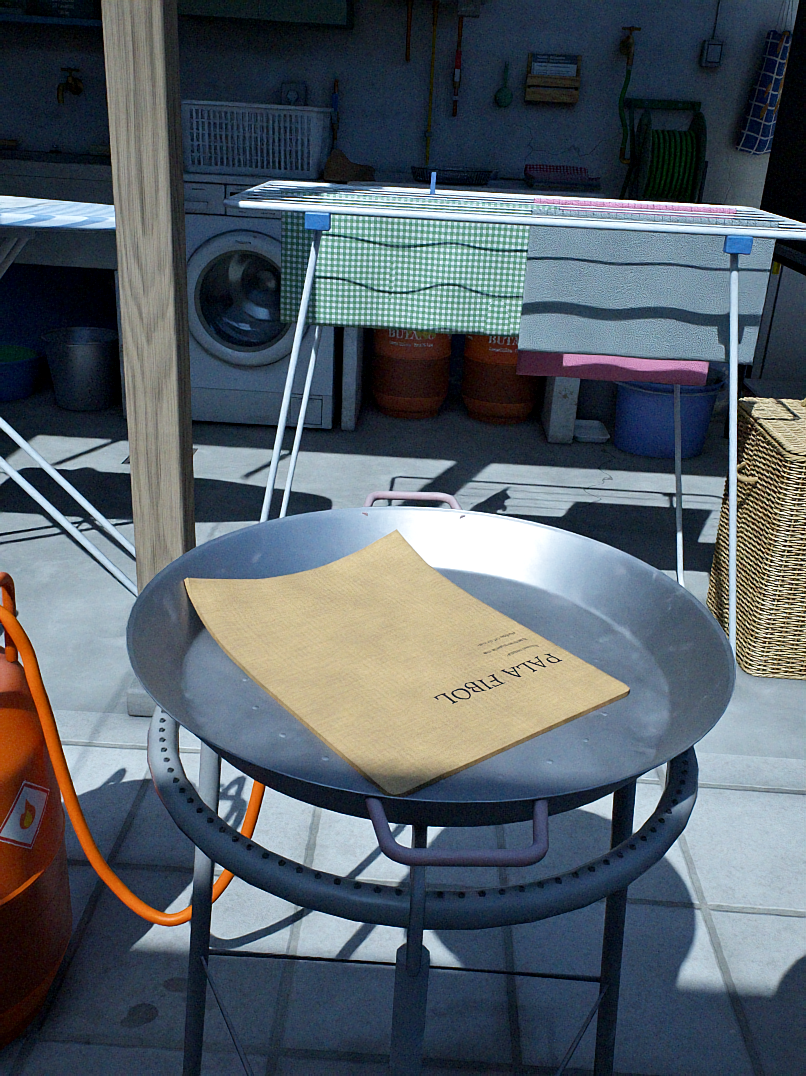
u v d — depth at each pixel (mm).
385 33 3578
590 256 1846
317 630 766
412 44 3588
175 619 739
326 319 2039
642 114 3509
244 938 1397
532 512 2960
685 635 743
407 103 3663
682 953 1414
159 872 1507
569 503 3046
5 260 2069
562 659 745
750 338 1892
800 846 1639
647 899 1508
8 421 3509
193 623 757
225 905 1452
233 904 1455
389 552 878
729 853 1613
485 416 3795
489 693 696
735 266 1735
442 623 788
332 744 630
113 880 1209
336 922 1433
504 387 3702
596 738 659
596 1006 962
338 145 3728
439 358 3715
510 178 3689
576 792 533
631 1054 1258
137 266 1578
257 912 1443
